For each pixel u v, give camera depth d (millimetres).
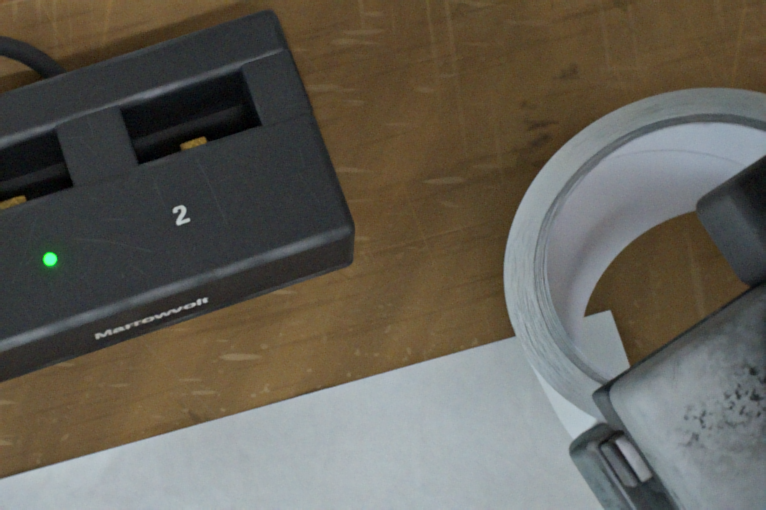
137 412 596
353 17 639
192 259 574
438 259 611
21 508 586
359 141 624
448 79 631
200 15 639
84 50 636
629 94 629
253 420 594
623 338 603
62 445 593
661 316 605
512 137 625
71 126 588
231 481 588
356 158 623
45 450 592
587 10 639
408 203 618
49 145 598
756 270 408
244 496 587
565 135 625
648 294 607
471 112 627
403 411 595
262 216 578
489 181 620
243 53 595
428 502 586
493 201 618
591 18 638
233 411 596
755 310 383
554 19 638
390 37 636
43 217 579
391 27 637
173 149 615
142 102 593
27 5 641
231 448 591
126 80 593
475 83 631
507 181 620
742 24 637
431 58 634
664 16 638
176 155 585
